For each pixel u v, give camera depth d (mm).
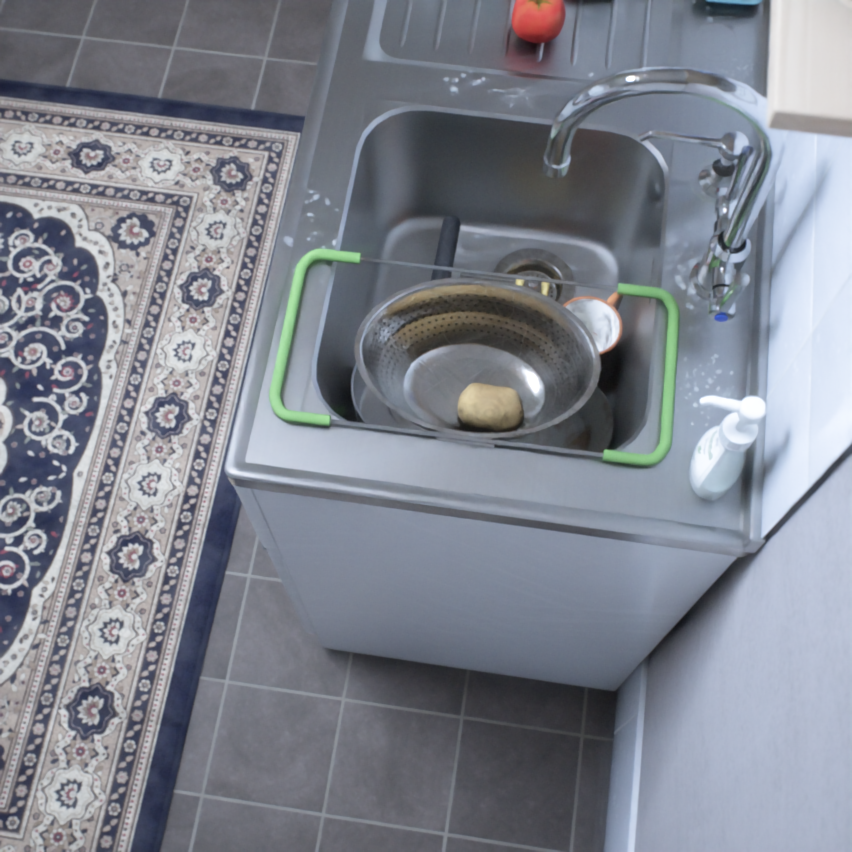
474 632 1687
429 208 1518
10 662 1977
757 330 1203
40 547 2055
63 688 1959
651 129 1332
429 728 1933
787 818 922
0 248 2296
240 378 2178
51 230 2311
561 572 1320
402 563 1389
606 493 1162
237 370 2185
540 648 1721
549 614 1516
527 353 1312
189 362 2193
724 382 1208
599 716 1937
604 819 1874
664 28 1399
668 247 1271
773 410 1126
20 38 2510
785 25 711
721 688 1218
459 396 1309
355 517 1243
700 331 1231
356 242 1369
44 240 2302
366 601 1607
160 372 2185
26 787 1897
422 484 1168
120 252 2289
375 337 1259
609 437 1346
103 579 2032
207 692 1961
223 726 1939
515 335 1307
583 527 1149
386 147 1390
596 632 1570
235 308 2237
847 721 813
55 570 2039
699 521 1149
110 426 2144
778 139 1006
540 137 1364
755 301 1232
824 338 981
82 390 2173
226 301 2243
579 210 1477
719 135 1328
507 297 1267
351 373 1423
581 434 1399
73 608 2013
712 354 1220
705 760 1247
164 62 2479
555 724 1933
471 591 1465
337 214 1294
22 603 2016
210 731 1936
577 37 1392
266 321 1238
